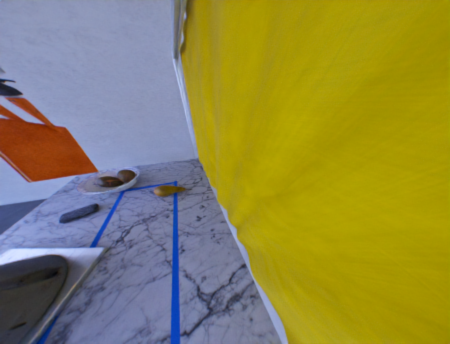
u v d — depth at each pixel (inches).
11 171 34.85
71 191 19.82
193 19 7.20
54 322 8.14
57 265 10.03
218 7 4.36
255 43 3.41
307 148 2.93
